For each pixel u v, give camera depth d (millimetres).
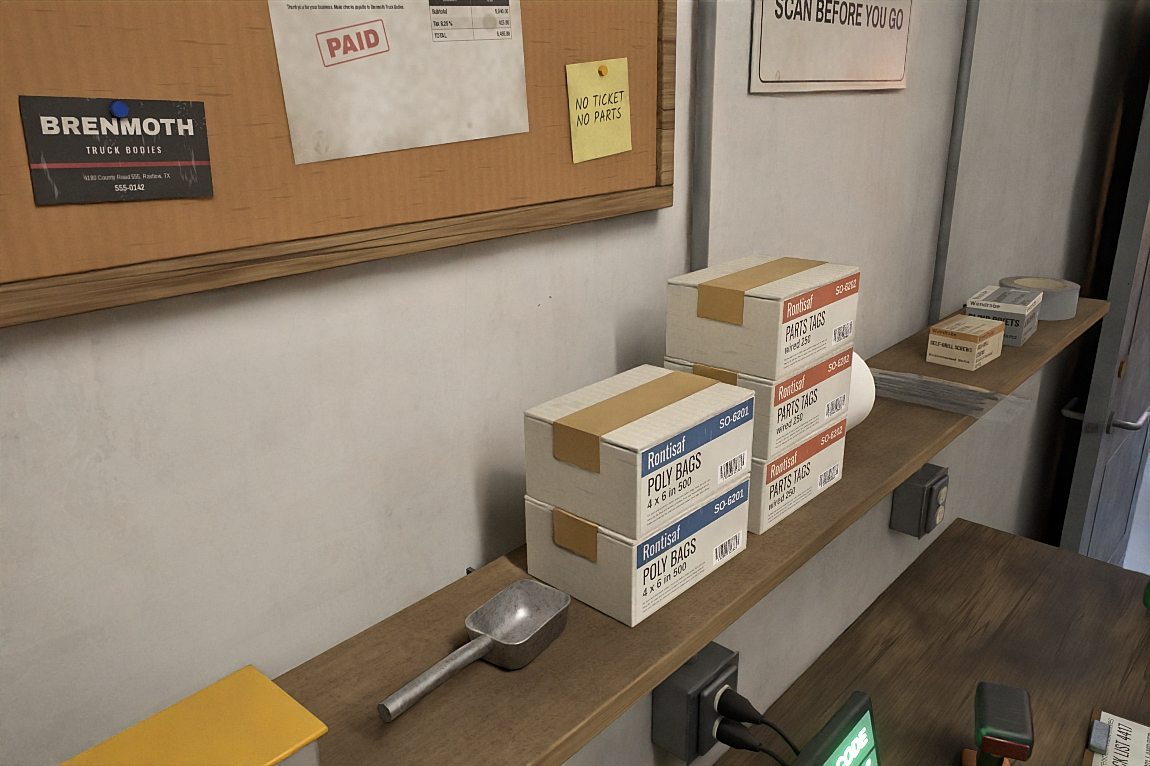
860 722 976
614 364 823
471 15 586
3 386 441
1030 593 1547
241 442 548
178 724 443
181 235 473
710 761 1172
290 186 515
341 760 490
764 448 704
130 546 508
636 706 991
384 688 549
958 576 1605
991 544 1714
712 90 807
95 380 474
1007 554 1677
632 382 687
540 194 673
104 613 505
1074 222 2069
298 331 561
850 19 1011
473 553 731
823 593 1354
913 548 1656
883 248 1245
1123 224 1926
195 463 527
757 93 910
